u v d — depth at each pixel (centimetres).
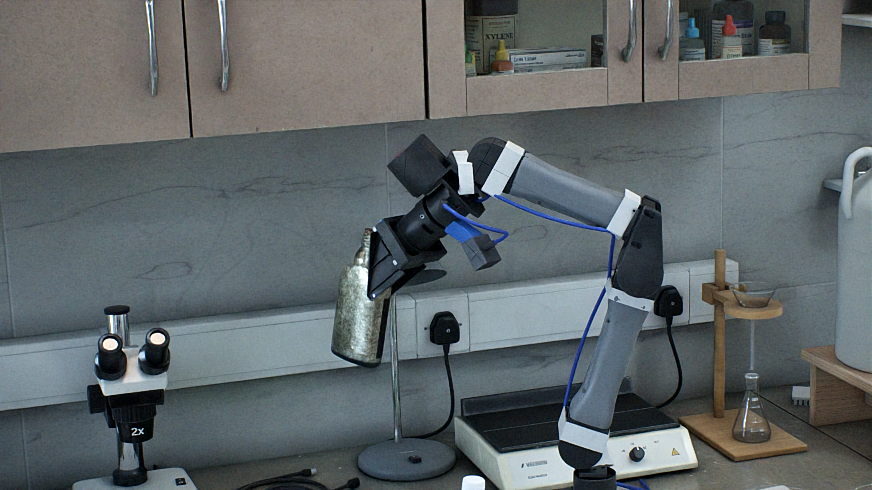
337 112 213.7
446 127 253.0
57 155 234.8
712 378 278.1
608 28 223.6
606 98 225.7
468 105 219.4
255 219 246.3
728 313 247.4
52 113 202.0
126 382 216.3
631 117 262.8
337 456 254.5
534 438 240.7
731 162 270.5
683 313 268.1
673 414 269.2
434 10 215.0
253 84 209.3
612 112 261.6
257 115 210.3
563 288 260.3
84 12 200.6
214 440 251.6
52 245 237.3
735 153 270.4
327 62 211.8
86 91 202.7
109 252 240.2
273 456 255.3
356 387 257.4
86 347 237.2
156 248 242.3
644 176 265.8
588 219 210.7
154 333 214.1
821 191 277.3
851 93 275.1
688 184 268.8
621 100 226.5
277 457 255.0
